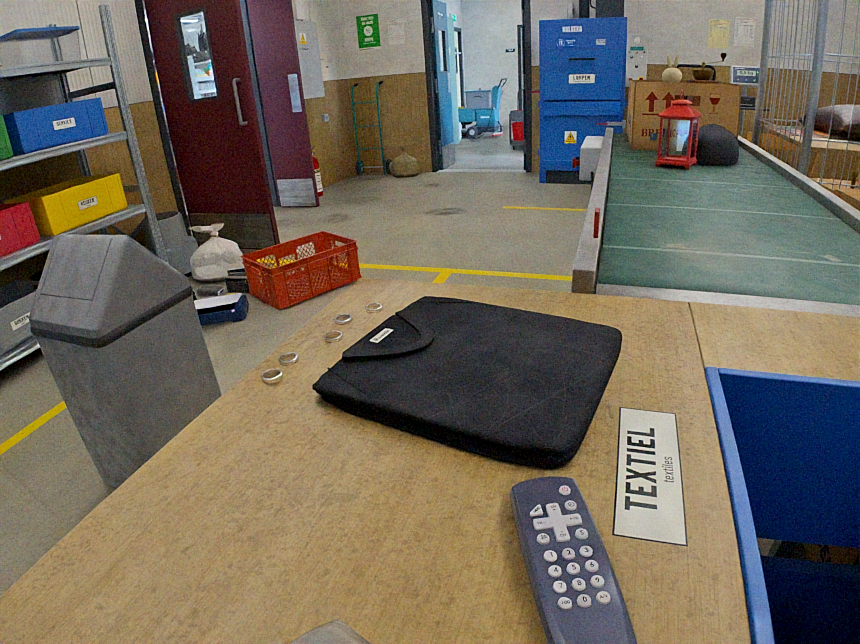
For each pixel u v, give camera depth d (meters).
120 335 1.302
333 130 6.091
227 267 3.350
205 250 3.295
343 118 6.280
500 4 9.952
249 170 3.636
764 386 0.469
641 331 0.573
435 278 3.150
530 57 5.472
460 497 0.369
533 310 0.640
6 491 1.603
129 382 1.349
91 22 2.949
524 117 5.862
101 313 1.249
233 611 0.290
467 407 0.433
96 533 0.347
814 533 0.522
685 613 0.268
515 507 0.331
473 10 10.173
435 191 5.402
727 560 0.296
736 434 0.502
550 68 4.871
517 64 10.417
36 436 1.902
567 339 0.526
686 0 4.697
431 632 0.275
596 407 0.442
